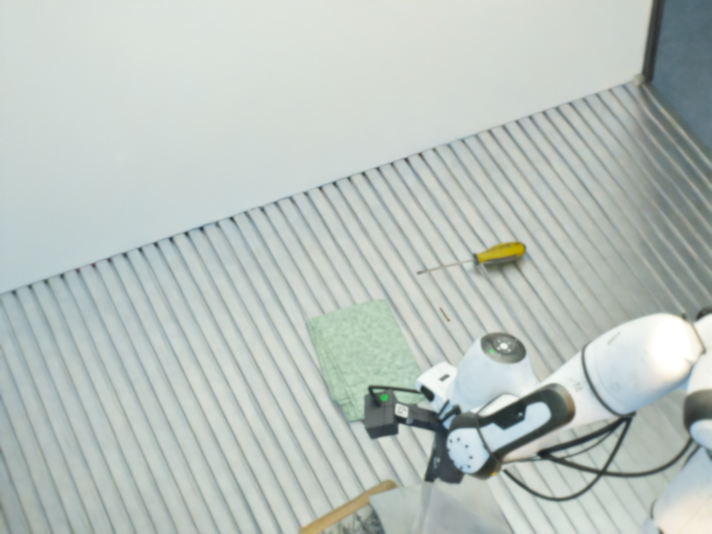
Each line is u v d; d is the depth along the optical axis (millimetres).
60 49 2710
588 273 3050
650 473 2212
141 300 3033
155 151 2966
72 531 2708
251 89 2960
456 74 3166
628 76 3396
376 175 3241
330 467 2780
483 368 2306
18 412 2864
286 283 3069
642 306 2993
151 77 2838
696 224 3128
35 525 2704
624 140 3290
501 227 3136
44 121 2804
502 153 3274
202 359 2934
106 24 2714
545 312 2988
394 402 2430
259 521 2698
